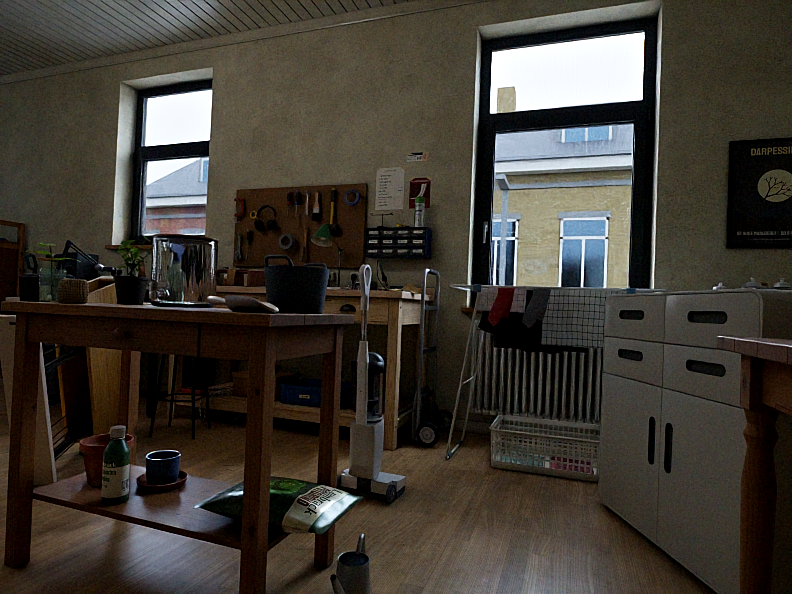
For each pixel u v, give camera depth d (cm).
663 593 140.6
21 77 473.2
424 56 339.1
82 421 245.3
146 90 446.4
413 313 304.2
